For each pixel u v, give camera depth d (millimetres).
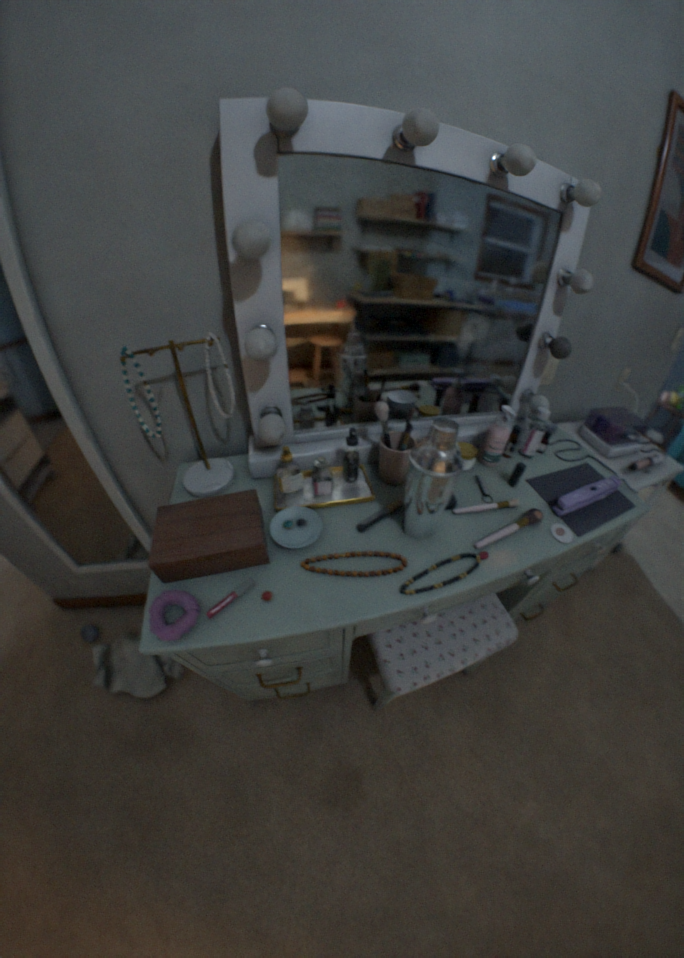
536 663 943
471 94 320
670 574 1189
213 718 778
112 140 257
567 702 802
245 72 248
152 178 325
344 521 570
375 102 322
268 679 612
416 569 490
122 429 606
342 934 286
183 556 416
